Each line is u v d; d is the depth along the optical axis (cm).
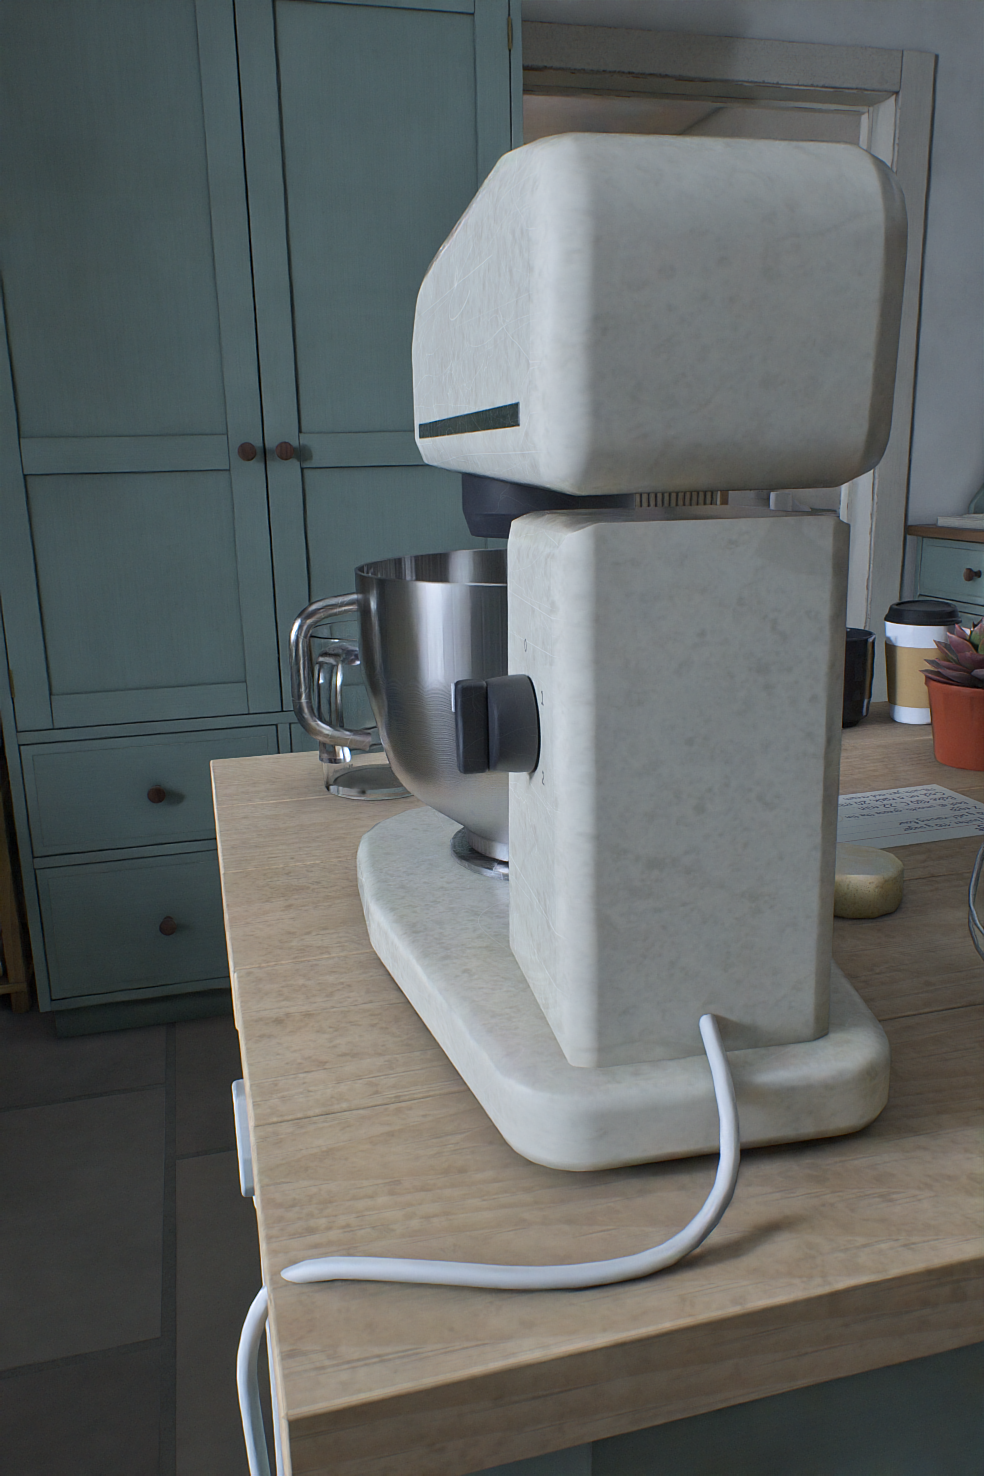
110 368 198.2
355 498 214.5
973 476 307.0
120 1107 202.0
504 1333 32.9
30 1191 179.1
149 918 221.6
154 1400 138.8
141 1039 225.6
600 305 32.9
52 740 209.2
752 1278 34.8
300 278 203.0
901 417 295.7
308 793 86.3
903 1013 50.9
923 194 283.1
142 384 200.1
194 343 200.8
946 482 305.2
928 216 286.4
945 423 301.1
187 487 206.0
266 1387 140.4
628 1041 40.0
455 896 55.9
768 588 37.4
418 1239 36.9
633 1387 33.1
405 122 201.7
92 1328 150.5
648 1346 32.9
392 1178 40.1
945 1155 40.7
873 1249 36.0
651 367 33.7
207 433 204.8
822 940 40.9
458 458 50.0
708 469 35.4
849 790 84.0
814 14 267.1
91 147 189.7
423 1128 43.0
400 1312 33.8
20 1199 177.2
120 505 203.7
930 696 90.0
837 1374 35.2
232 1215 172.4
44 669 205.9
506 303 37.2
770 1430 42.5
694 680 37.6
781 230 33.4
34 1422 136.0
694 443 34.7
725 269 33.3
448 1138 42.3
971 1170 39.8
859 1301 34.7
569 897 38.9
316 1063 47.8
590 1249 36.3
